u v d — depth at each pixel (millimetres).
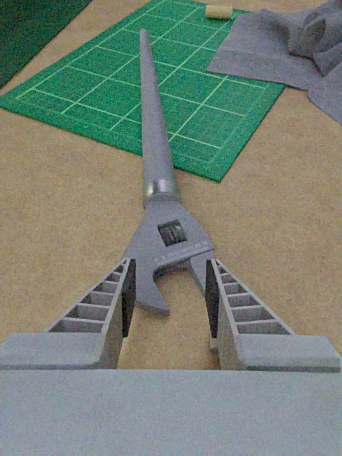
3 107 336
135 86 358
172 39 423
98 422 68
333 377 81
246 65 379
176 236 224
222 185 272
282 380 80
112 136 306
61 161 291
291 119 326
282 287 215
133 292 159
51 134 313
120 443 64
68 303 209
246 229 244
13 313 206
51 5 491
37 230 245
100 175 280
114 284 139
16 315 205
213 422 69
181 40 421
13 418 69
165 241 222
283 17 428
